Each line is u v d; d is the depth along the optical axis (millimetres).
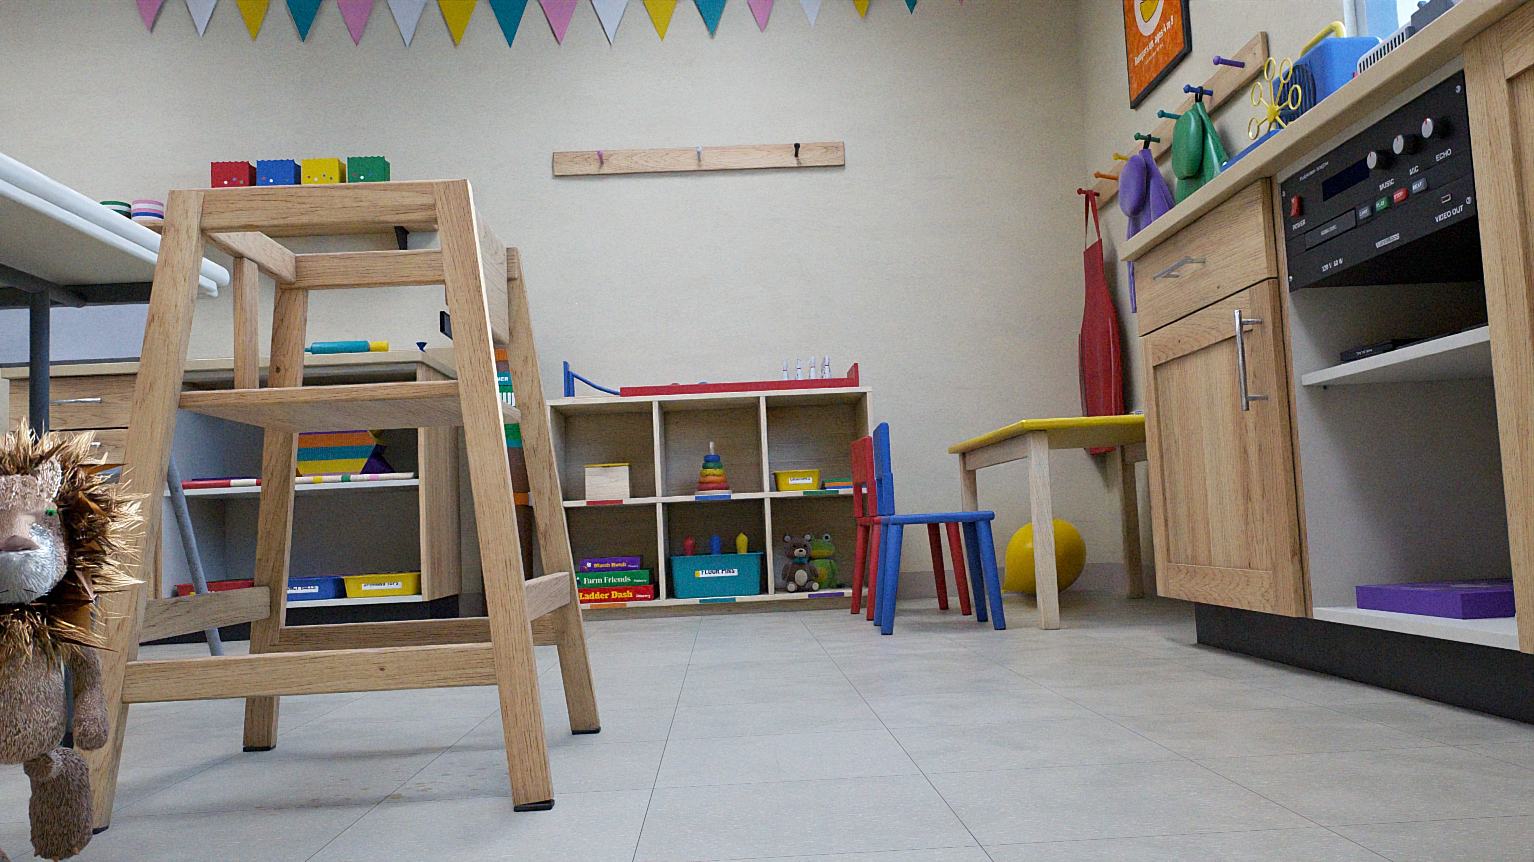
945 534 4359
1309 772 1265
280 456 1700
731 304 4405
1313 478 1912
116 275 1787
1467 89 1421
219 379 3889
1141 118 3884
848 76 4488
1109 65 4170
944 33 4513
